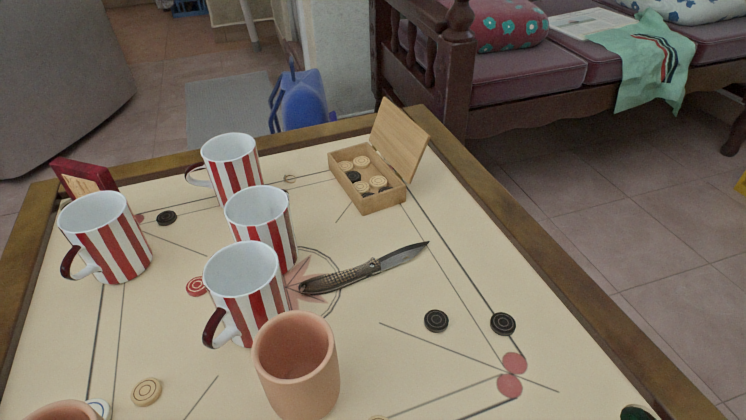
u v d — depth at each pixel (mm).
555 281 545
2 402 462
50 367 491
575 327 512
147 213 690
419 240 628
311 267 594
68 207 549
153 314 543
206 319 535
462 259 598
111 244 537
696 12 1245
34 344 515
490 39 1134
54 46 1579
